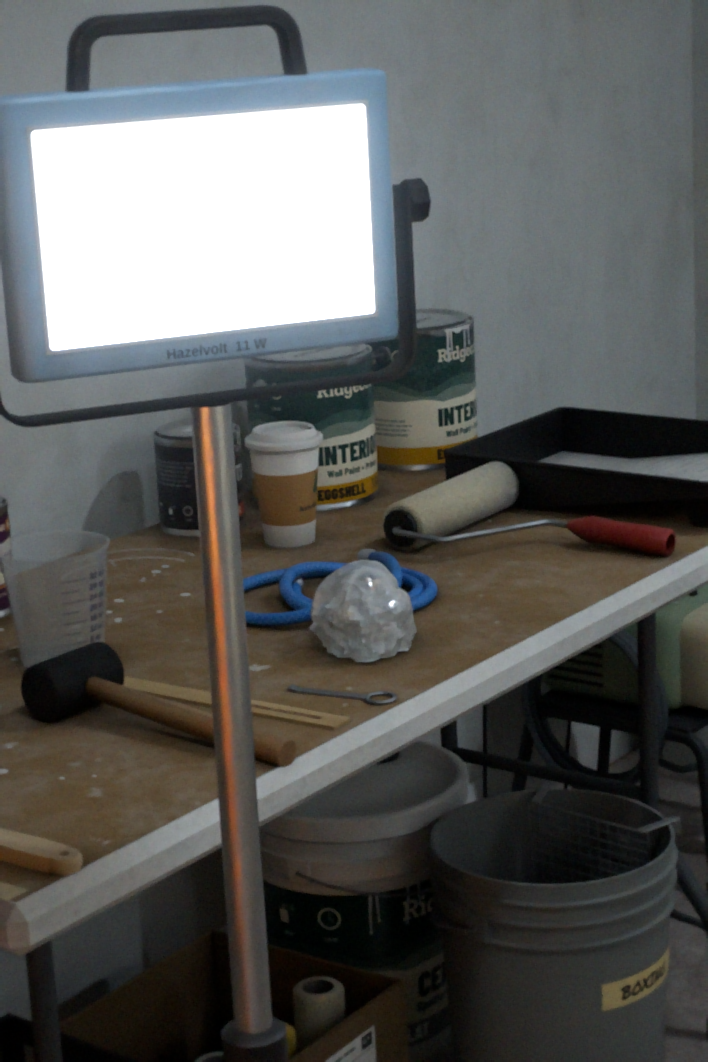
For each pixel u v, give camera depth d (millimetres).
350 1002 2767
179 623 2459
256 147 1365
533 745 3799
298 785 2029
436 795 2907
